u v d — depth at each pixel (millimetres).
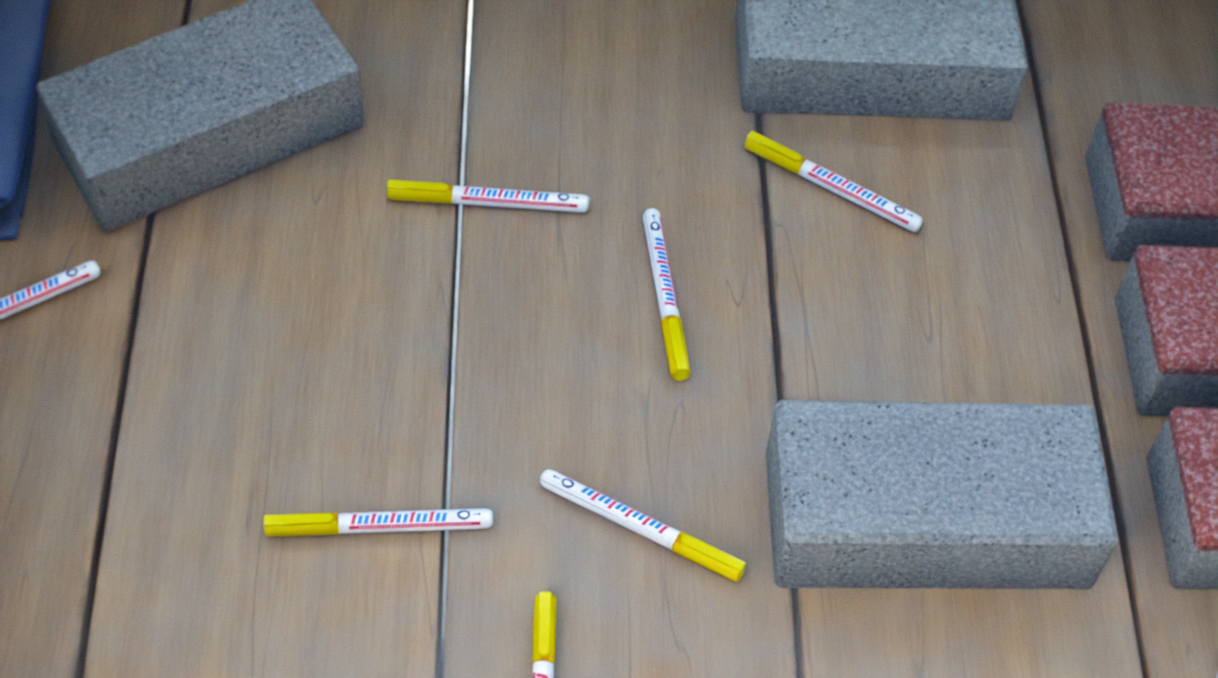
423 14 1337
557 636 1076
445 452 1142
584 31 1337
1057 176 1295
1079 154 1305
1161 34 1378
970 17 1287
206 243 1212
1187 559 1091
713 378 1180
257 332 1177
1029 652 1090
